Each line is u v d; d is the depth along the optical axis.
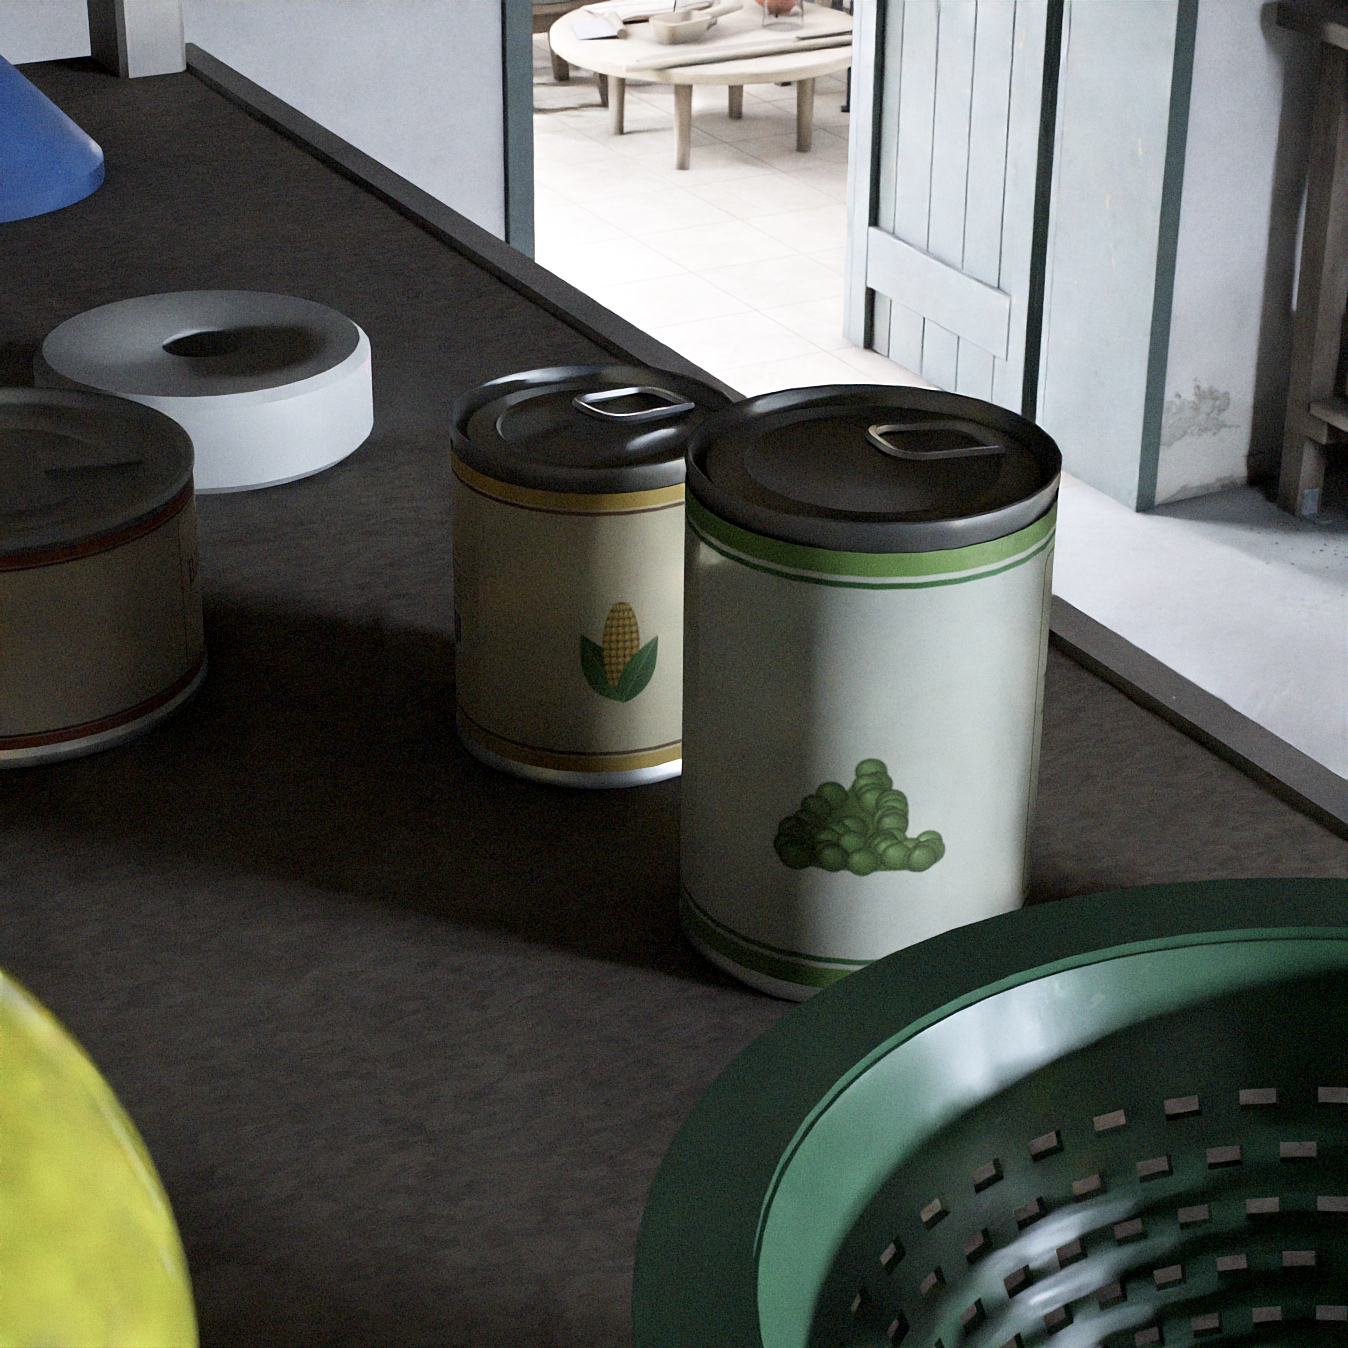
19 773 0.705
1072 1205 0.467
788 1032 0.448
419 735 0.725
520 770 0.703
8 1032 0.191
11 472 0.726
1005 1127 0.461
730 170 6.351
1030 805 0.621
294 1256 0.539
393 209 1.107
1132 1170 0.472
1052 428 4.846
